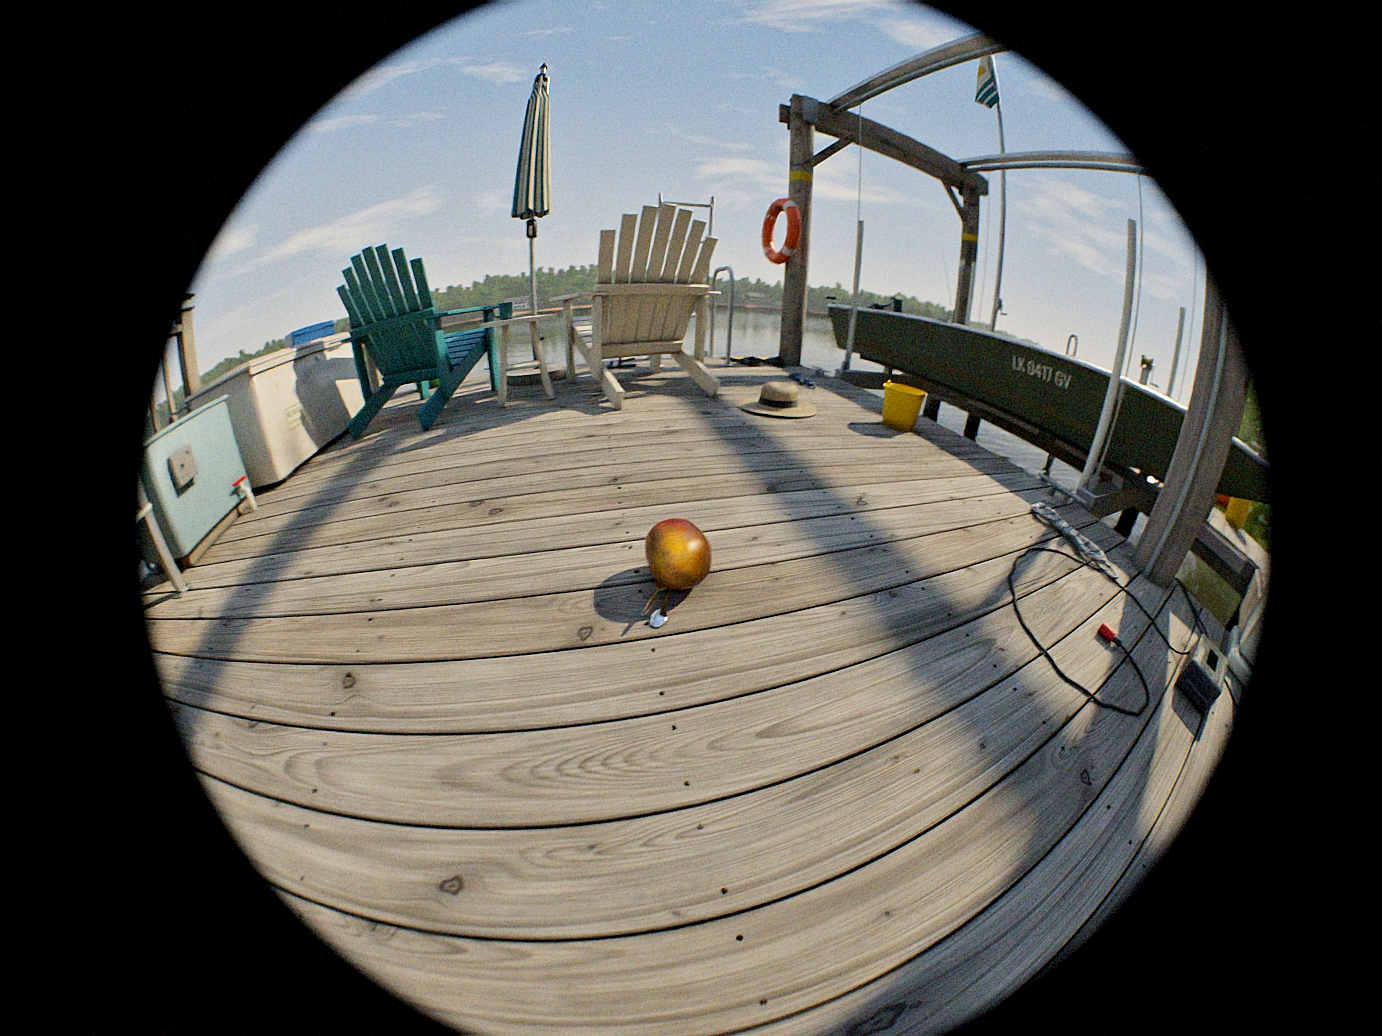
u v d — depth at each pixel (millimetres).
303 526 843
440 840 300
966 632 630
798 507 1017
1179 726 316
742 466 1231
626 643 615
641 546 848
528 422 1613
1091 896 168
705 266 1742
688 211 1444
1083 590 711
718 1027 157
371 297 1289
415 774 366
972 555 847
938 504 1073
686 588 691
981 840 308
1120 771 310
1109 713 411
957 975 161
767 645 621
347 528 849
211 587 533
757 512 987
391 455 1324
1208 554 1150
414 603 644
